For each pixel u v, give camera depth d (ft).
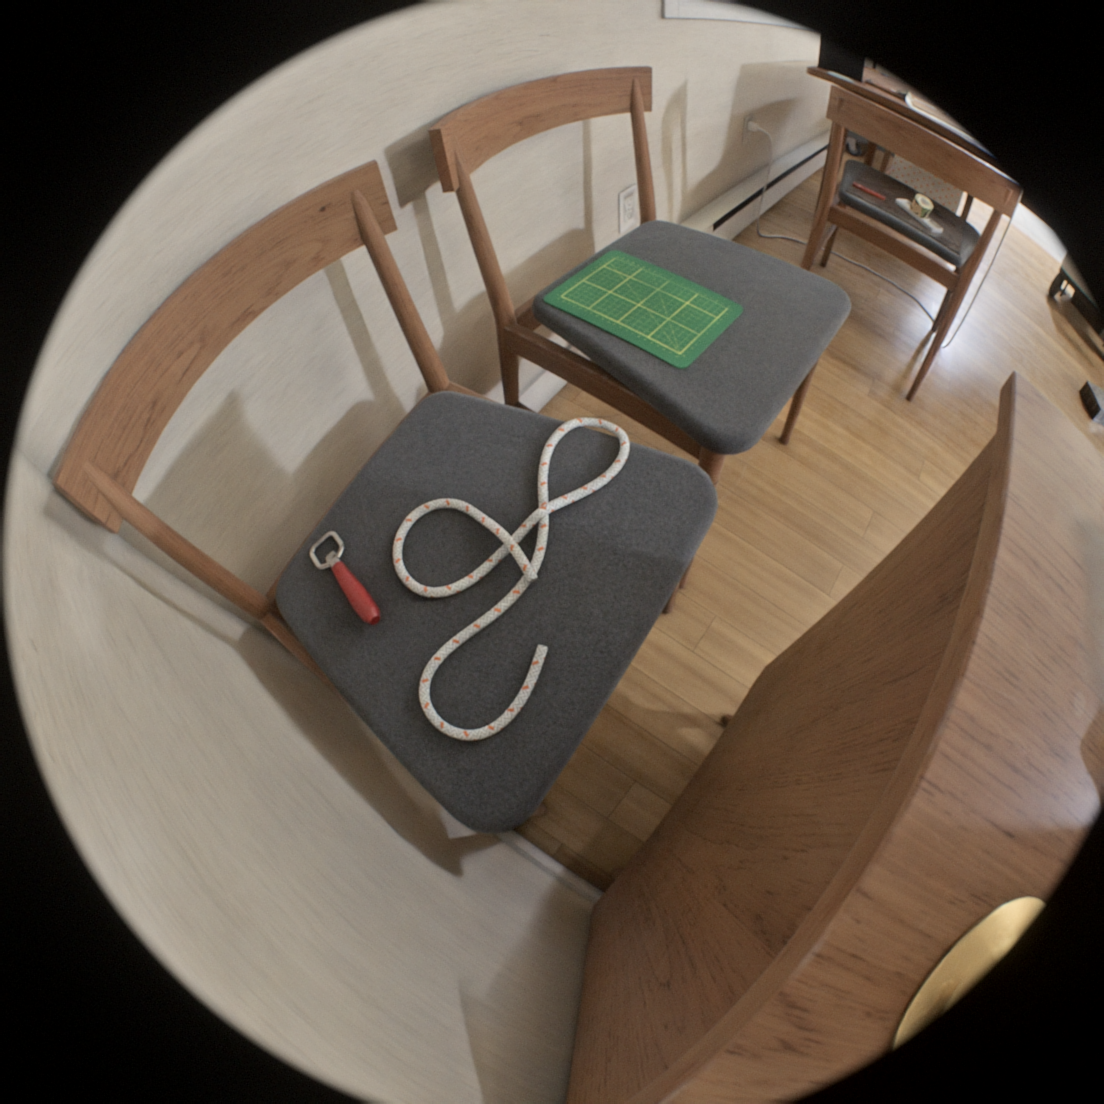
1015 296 4.766
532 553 1.801
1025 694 0.446
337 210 1.381
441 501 1.864
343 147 1.358
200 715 1.075
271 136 1.069
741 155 3.982
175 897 0.440
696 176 3.623
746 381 2.066
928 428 3.749
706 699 3.026
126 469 1.158
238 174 1.083
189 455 1.646
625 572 1.757
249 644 2.124
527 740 1.557
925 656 0.672
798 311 2.254
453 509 1.885
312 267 1.505
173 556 1.398
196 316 1.228
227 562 2.122
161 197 0.877
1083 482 0.559
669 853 1.553
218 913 0.496
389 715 1.601
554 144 2.230
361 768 1.907
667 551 1.779
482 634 1.698
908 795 0.428
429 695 1.624
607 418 3.852
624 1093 0.409
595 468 1.921
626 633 1.676
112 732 0.628
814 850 0.619
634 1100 0.335
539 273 2.940
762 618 3.201
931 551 0.898
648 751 2.926
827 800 0.707
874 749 0.662
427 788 1.516
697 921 0.823
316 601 1.771
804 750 1.008
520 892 1.784
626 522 1.829
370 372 2.329
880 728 0.689
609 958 1.126
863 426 3.760
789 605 3.223
